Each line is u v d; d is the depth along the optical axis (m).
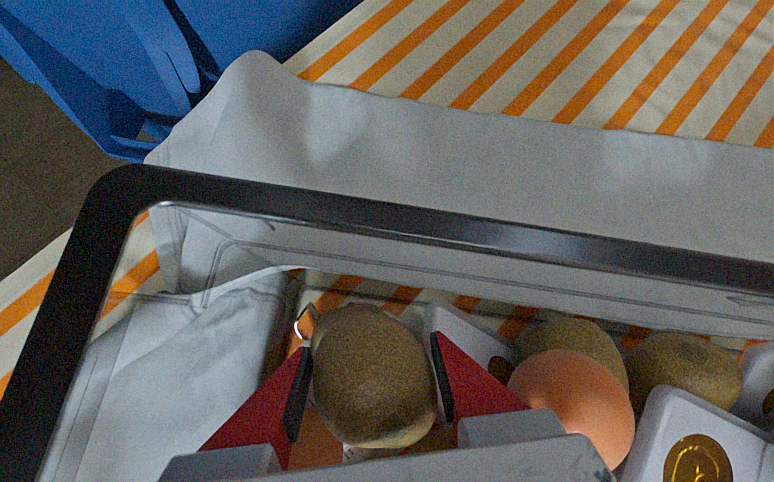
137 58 0.381
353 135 0.228
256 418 0.093
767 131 0.256
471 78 0.249
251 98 0.194
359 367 0.103
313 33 0.444
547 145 0.236
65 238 0.200
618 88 0.256
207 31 0.367
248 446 0.083
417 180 0.223
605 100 0.253
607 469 0.059
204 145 0.218
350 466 0.062
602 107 0.251
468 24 0.262
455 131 0.234
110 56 0.377
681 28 0.276
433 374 0.117
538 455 0.061
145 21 0.323
